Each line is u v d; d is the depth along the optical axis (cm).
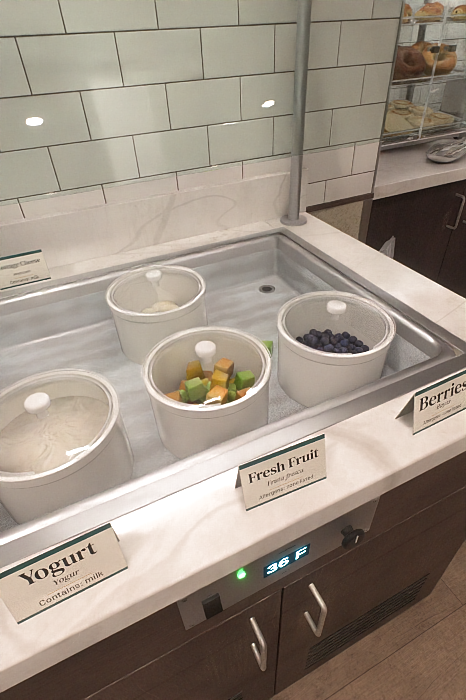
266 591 50.7
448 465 54.3
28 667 31.6
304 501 39.7
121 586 34.3
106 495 40.9
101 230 82.0
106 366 71.8
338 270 76.2
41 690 39.1
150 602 34.4
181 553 36.2
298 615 62.3
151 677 49.8
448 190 131.7
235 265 89.0
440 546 77.8
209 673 59.0
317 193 102.2
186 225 89.4
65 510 39.8
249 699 78.9
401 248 137.2
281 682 82.9
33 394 46.5
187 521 38.6
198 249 85.7
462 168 125.0
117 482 50.0
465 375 45.9
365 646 102.0
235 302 87.0
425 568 82.7
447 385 45.1
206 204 88.7
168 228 87.9
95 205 80.4
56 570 32.2
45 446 49.5
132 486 41.6
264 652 52.2
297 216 94.7
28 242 77.4
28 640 31.5
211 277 88.0
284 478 39.4
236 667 63.2
